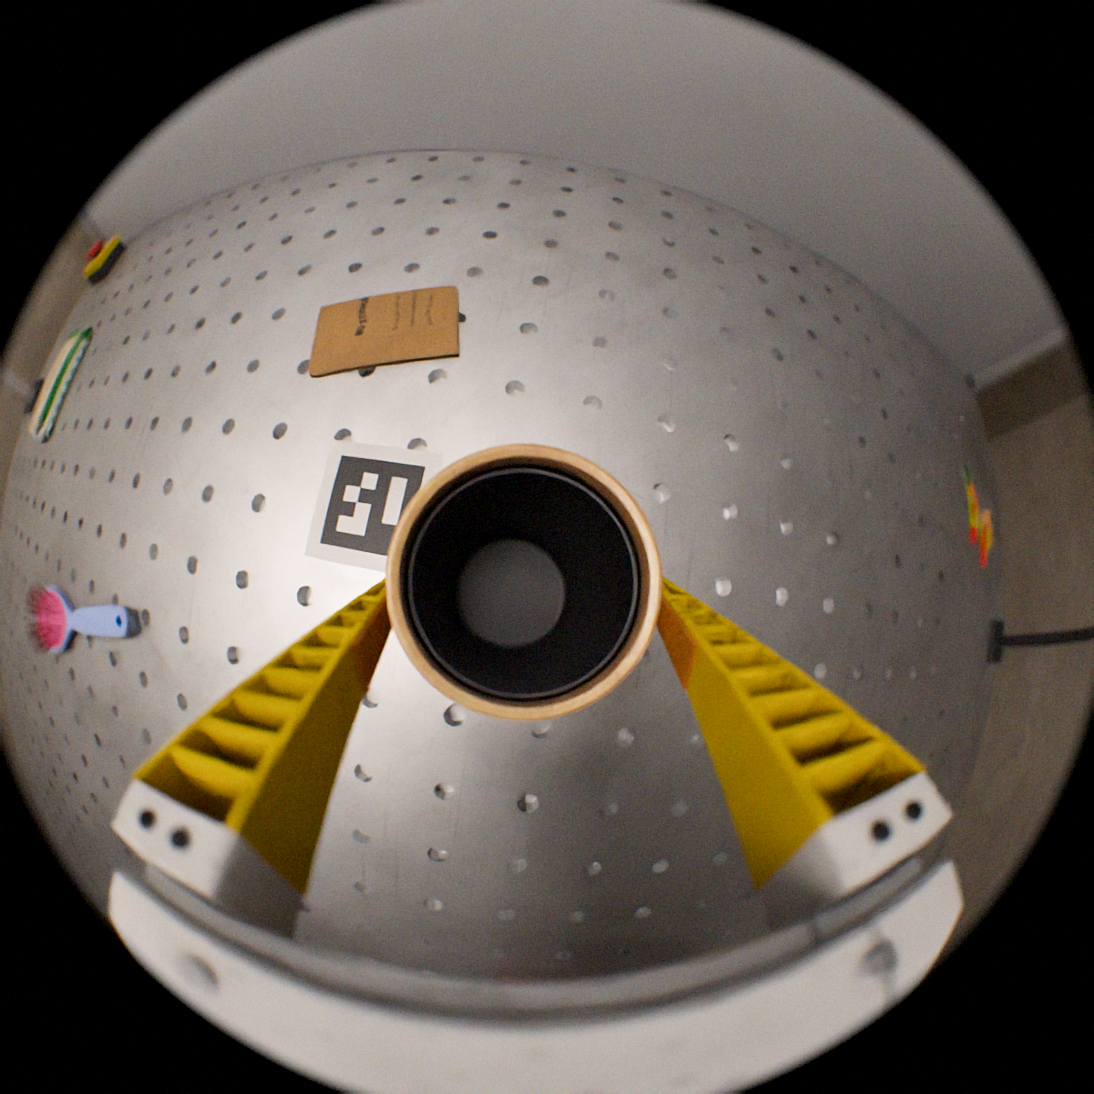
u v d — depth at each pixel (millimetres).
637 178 300
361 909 192
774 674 76
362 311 241
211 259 239
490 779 218
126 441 210
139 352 219
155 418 218
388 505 232
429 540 127
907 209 167
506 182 279
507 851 212
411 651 102
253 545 219
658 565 112
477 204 271
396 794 210
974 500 309
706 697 83
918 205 148
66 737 157
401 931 192
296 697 73
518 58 148
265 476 225
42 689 152
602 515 128
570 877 213
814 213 262
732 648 85
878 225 222
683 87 158
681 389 263
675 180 294
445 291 250
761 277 299
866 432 285
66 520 194
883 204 187
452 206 268
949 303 252
